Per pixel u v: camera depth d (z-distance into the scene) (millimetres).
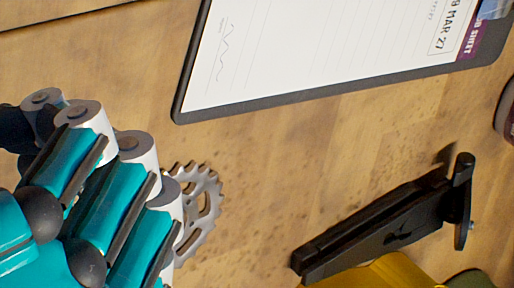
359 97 715
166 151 637
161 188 261
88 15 557
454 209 812
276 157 697
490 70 788
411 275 814
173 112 620
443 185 797
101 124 239
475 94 792
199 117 633
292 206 732
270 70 646
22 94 555
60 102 250
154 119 618
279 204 722
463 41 743
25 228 217
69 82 569
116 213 239
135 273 245
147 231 254
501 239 923
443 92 767
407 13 694
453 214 814
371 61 697
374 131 743
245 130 667
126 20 571
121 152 250
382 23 685
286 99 669
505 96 807
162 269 265
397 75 722
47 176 226
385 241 787
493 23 755
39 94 252
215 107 637
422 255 860
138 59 589
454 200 808
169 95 616
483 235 901
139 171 248
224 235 705
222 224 699
